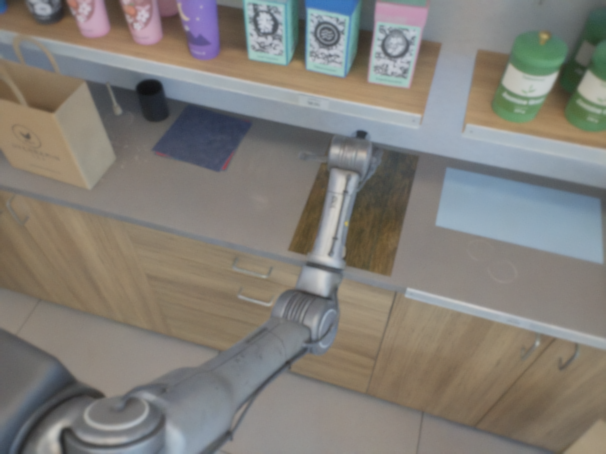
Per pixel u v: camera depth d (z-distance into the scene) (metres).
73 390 0.611
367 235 1.301
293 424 1.906
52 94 1.340
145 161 1.454
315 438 1.877
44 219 1.545
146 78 1.583
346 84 1.123
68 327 2.138
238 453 1.848
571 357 1.219
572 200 1.366
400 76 1.095
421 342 1.449
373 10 1.200
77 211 1.448
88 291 1.888
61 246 1.657
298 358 0.860
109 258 1.623
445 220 1.327
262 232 1.308
